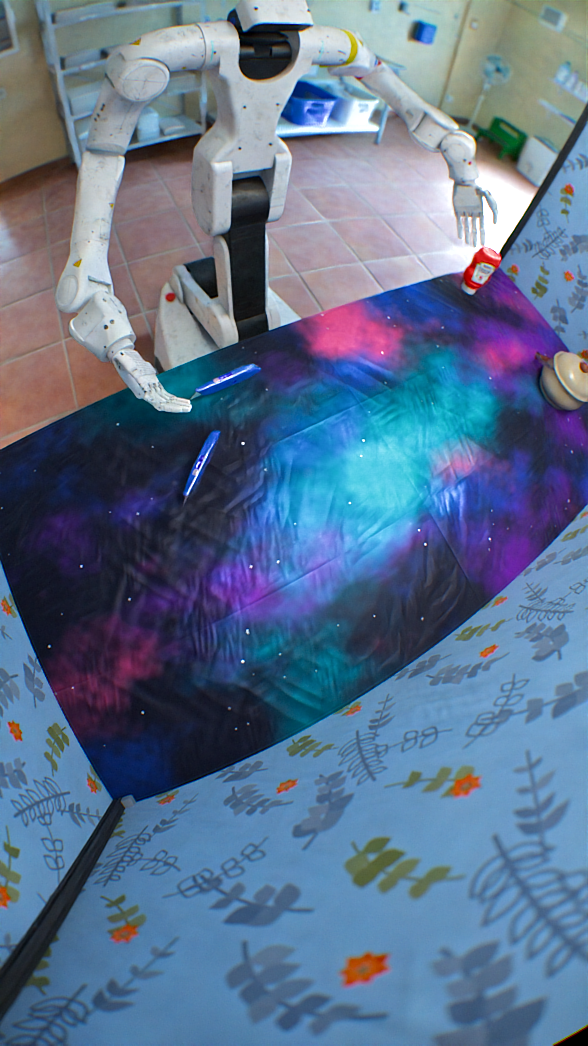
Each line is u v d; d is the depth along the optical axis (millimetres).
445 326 906
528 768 211
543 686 308
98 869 312
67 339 1815
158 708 595
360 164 2555
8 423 1646
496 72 2278
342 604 671
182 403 715
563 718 238
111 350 691
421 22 1872
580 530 647
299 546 705
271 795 406
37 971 104
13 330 1831
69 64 1459
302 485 744
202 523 712
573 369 746
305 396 811
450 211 2404
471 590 682
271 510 726
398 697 524
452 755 303
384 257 2116
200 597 667
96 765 548
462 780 254
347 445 777
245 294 1106
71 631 633
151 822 431
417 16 1852
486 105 2927
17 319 1858
